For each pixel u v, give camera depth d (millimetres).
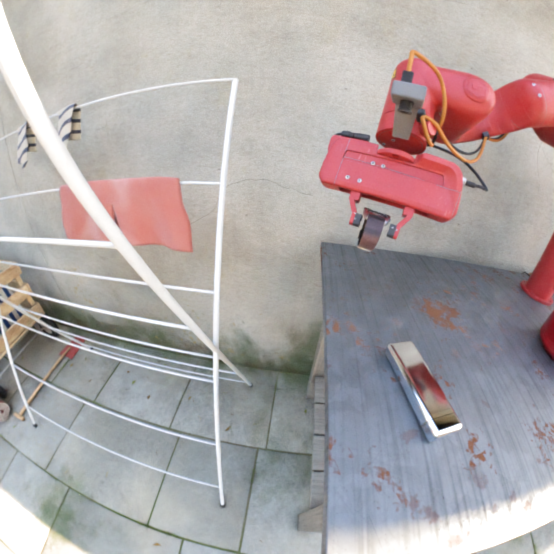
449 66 401
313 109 527
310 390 1018
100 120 565
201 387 1079
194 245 807
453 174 245
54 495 533
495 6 258
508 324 425
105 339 1248
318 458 668
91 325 1213
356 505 188
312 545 572
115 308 1078
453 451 225
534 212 561
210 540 563
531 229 596
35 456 625
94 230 523
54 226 822
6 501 411
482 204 592
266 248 783
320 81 484
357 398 295
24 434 680
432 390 276
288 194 669
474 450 222
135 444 806
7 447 594
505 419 249
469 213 617
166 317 1056
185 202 716
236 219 734
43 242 214
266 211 707
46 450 666
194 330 389
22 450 618
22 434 675
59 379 970
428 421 243
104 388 991
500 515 148
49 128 96
